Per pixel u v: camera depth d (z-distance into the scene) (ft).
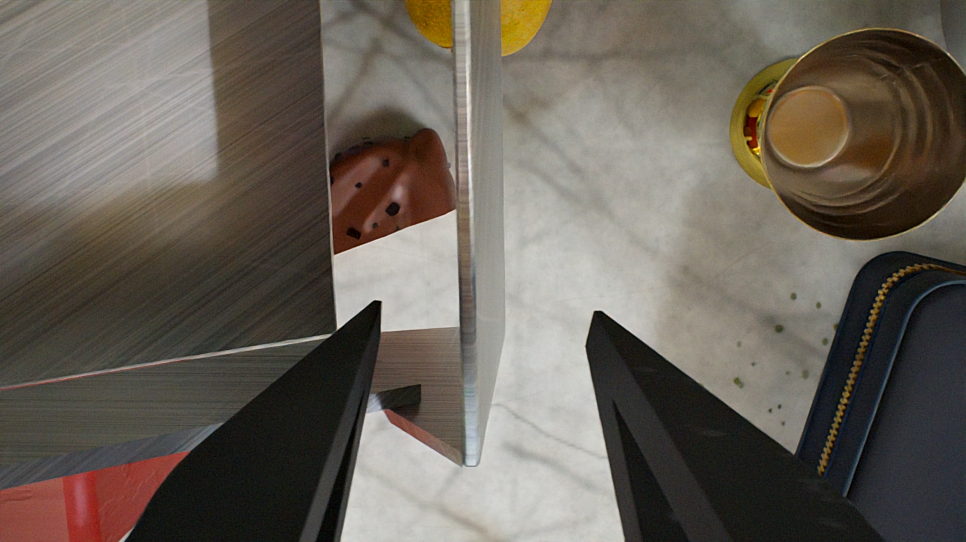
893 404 0.875
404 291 1.069
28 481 0.494
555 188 1.030
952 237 1.000
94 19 0.609
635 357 0.503
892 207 0.823
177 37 0.637
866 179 0.888
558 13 0.993
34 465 0.494
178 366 0.661
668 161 1.013
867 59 0.832
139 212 0.642
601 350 0.542
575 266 1.045
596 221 1.033
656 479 0.496
